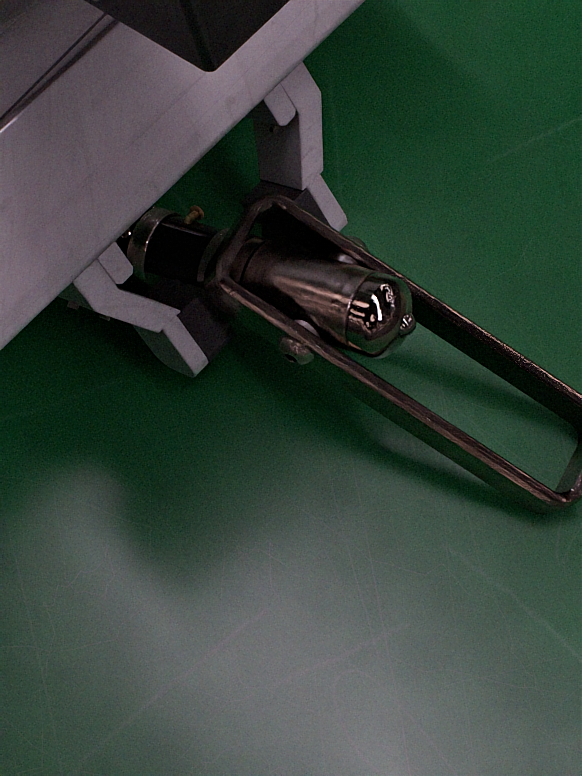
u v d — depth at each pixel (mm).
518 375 471
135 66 424
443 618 462
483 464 459
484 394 485
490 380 487
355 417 481
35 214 418
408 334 449
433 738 450
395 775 446
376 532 469
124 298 445
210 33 333
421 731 451
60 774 443
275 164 475
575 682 457
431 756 449
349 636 459
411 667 457
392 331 446
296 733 449
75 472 472
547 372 468
